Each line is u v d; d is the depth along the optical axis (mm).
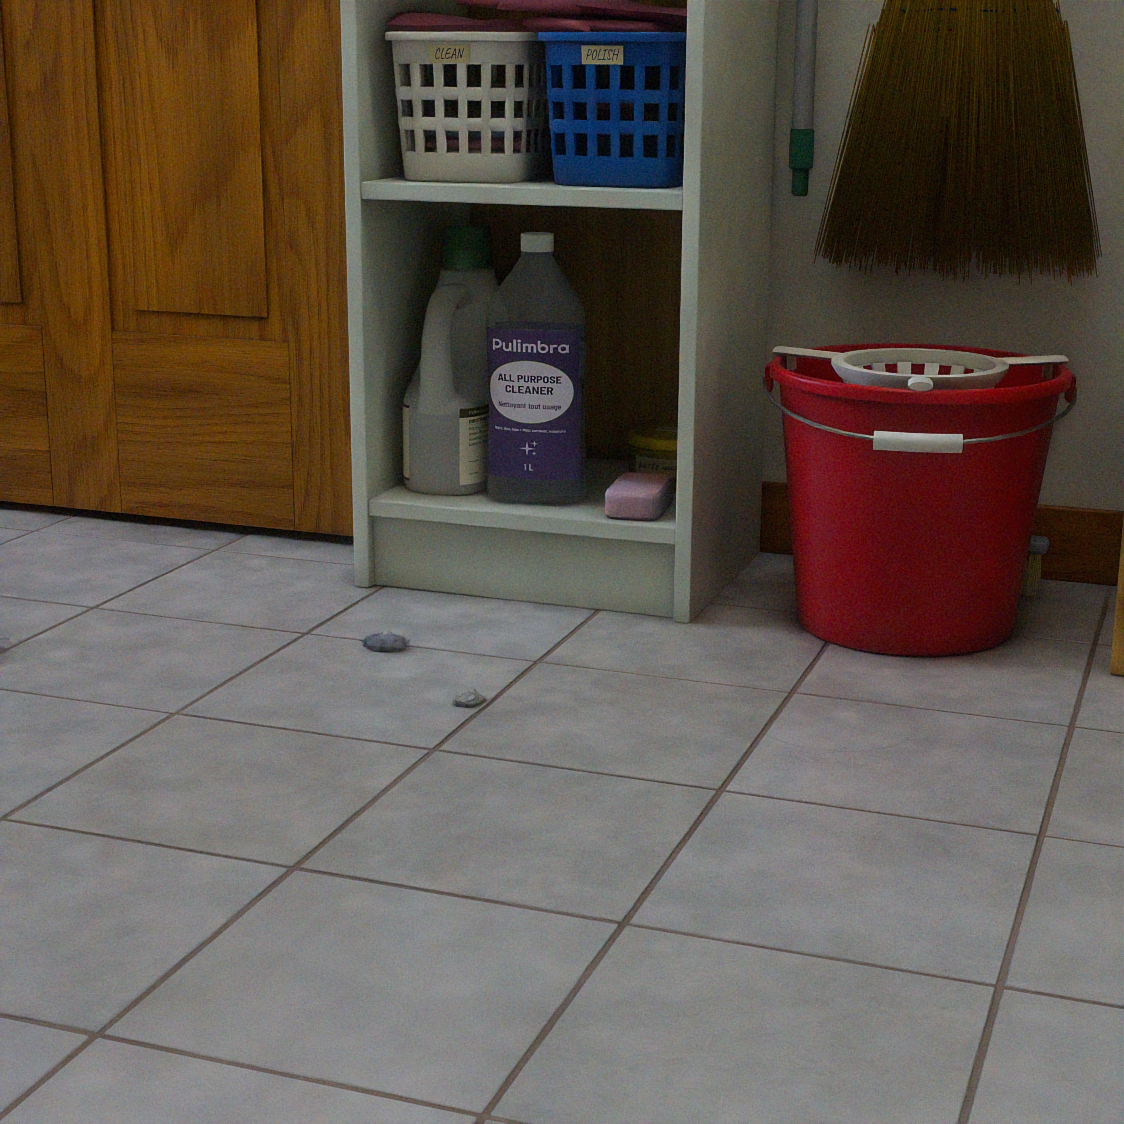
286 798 1470
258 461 2230
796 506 1859
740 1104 1046
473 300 2051
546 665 1791
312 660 1801
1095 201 1984
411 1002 1157
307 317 2160
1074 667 1794
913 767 1541
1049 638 1885
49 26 2182
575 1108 1041
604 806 1458
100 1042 1108
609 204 1843
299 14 2070
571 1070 1080
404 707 1674
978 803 1468
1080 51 1952
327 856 1365
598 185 1873
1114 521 2048
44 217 2249
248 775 1516
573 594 1975
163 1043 1107
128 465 2295
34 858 1358
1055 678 1762
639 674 1771
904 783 1507
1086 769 1539
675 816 1439
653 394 2187
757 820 1433
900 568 1788
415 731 1615
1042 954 1222
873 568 1797
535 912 1278
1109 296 2003
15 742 1585
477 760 1551
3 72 2219
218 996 1163
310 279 2147
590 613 1957
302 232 2135
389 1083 1066
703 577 1958
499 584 2003
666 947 1229
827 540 1822
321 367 2170
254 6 2087
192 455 2260
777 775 1523
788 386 1801
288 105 2102
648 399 2191
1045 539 2031
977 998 1165
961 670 1783
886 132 1967
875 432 1717
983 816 1443
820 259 2100
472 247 2047
